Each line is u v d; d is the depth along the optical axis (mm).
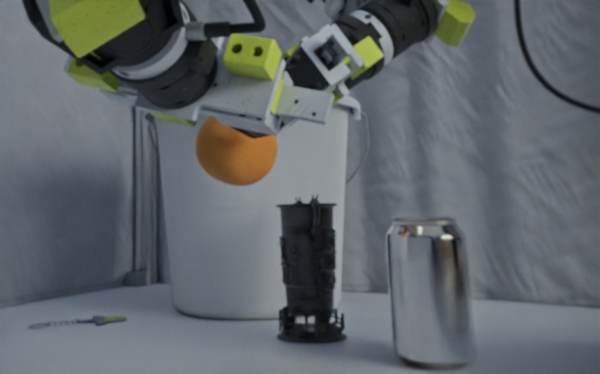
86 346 696
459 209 1037
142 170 1310
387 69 1111
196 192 845
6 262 1040
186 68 407
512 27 1023
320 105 439
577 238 961
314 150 847
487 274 1015
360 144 1129
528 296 979
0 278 1028
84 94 1215
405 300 576
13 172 1065
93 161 1217
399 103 1097
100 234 1217
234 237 822
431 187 1055
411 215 1072
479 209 1027
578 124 973
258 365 587
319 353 632
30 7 355
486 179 1024
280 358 613
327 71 526
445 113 1059
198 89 436
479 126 1036
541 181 986
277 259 821
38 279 1098
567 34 990
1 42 1068
